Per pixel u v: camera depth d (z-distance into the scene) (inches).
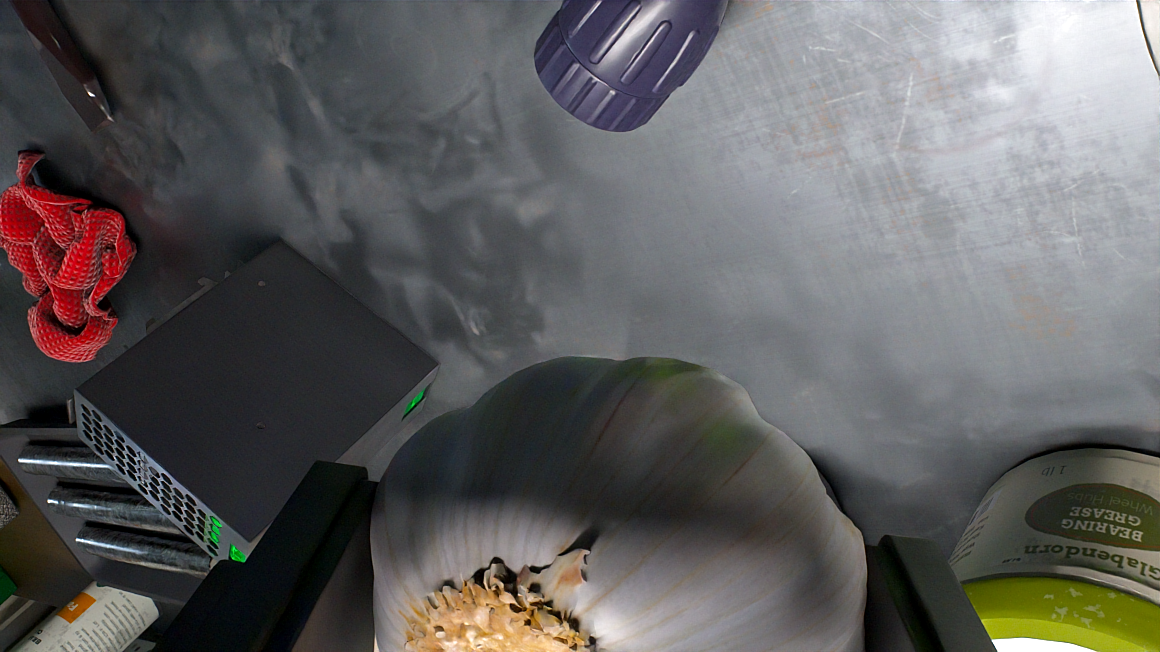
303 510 3.86
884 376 14.05
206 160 19.76
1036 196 11.47
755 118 12.92
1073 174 11.09
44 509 35.32
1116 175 10.82
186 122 19.44
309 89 17.04
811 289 13.91
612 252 15.47
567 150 14.84
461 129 15.71
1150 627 10.05
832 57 11.91
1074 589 10.59
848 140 12.40
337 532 3.84
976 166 11.68
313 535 3.69
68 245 23.38
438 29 14.85
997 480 13.96
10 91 22.59
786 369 14.92
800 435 15.48
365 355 18.83
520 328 17.52
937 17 10.97
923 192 12.23
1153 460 12.22
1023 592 10.84
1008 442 13.52
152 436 16.53
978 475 14.09
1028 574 11.09
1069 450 12.91
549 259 16.25
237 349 18.03
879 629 3.94
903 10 11.14
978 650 3.45
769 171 13.24
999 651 11.13
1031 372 12.76
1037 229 11.68
